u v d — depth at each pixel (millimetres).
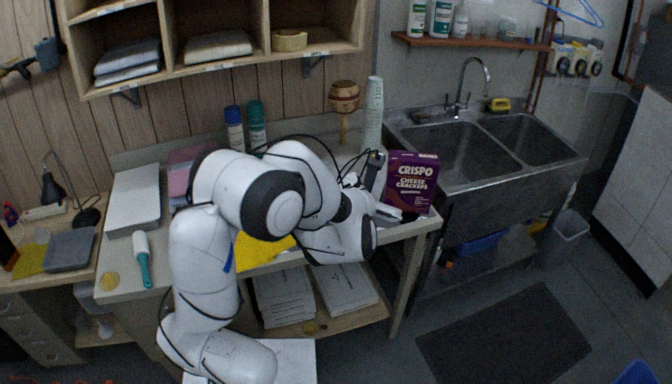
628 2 1585
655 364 1384
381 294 1786
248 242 1100
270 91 1431
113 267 988
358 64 1484
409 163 1088
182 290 496
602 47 1791
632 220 1917
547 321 1781
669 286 1842
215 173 517
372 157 972
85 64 858
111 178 1390
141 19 1047
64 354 1324
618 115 2486
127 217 1101
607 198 2136
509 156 1519
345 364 1656
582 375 1469
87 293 1418
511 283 2030
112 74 883
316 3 1247
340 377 1599
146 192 1207
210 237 480
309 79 1456
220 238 493
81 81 826
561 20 1543
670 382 1242
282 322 1585
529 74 1832
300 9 1243
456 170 1916
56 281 1017
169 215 1187
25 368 1337
